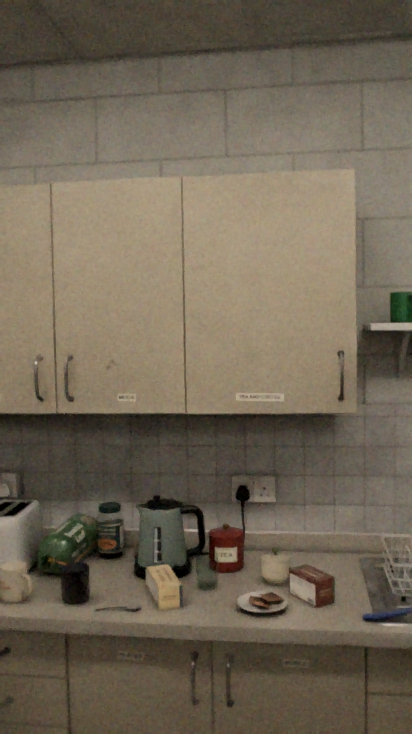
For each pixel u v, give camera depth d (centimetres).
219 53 225.9
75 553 211.6
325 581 184.1
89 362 204.5
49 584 203.3
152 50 223.5
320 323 194.9
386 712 172.7
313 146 223.7
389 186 221.2
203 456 233.4
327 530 229.3
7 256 206.0
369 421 225.3
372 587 196.0
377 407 224.7
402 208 221.1
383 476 225.8
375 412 224.9
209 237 197.6
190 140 228.8
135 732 181.9
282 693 176.0
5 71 235.9
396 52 218.5
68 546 209.0
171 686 179.8
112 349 203.3
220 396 199.9
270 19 202.7
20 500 229.2
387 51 218.8
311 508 229.5
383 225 222.2
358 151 221.9
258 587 198.6
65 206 202.7
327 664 174.0
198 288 198.9
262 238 195.6
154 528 206.2
